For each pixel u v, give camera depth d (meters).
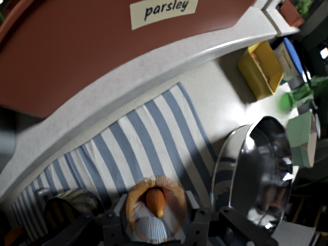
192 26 0.094
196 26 0.096
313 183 0.495
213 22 0.100
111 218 0.080
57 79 0.060
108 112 0.109
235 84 0.257
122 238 0.056
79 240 0.056
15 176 0.067
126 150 0.206
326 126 0.372
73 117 0.088
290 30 0.217
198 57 0.114
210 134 0.228
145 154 0.209
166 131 0.219
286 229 0.578
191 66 0.125
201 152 0.219
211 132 0.229
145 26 0.071
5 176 0.062
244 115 0.246
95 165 0.195
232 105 0.246
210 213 0.080
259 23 0.152
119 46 0.075
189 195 0.116
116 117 0.214
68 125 0.087
